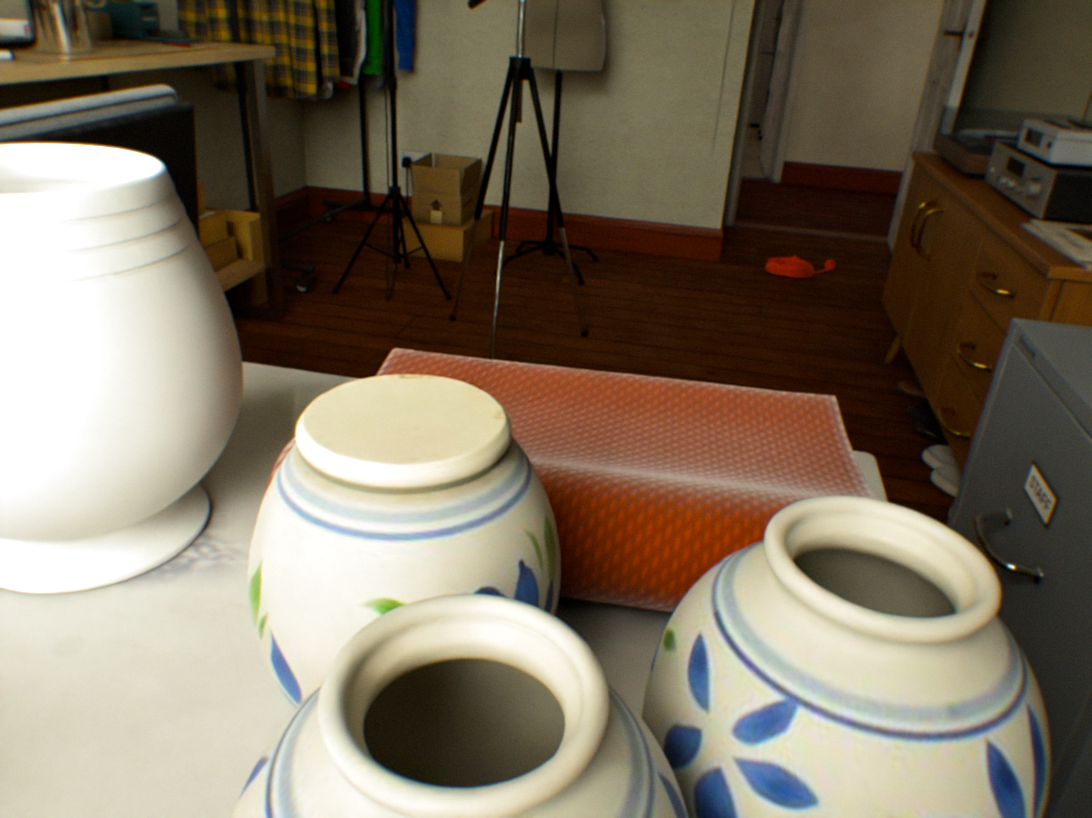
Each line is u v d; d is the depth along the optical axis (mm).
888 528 263
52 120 930
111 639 394
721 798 229
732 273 3636
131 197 371
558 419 545
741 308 3215
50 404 354
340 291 3135
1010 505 956
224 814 315
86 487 376
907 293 2392
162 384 384
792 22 5330
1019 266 1560
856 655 221
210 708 360
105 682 370
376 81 3483
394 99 2903
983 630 234
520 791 162
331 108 3893
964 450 1717
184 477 418
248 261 2747
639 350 2767
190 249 409
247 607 420
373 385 323
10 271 340
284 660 290
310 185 4077
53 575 421
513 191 3874
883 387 2602
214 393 415
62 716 352
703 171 3655
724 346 2841
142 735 346
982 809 212
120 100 1050
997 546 977
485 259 3620
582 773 181
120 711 356
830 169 5519
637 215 3798
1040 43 2892
